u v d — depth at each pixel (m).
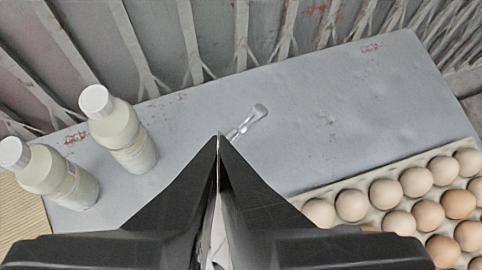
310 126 0.486
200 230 0.088
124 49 0.615
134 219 0.075
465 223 0.392
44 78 0.598
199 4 0.579
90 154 0.469
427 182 0.394
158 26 0.594
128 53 0.630
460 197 0.391
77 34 0.535
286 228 0.074
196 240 0.081
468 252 0.398
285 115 0.492
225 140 0.120
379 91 0.509
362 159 0.466
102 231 0.063
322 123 0.488
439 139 0.478
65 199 0.375
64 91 0.656
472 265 0.379
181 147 0.473
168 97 0.504
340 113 0.494
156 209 0.079
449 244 0.365
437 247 0.375
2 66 0.526
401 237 0.052
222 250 0.257
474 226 0.377
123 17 0.512
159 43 0.637
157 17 0.572
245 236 0.077
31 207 0.433
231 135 0.459
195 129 0.484
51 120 0.729
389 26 0.818
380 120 0.490
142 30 0.588
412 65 0.529
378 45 0.544
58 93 0.654
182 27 0.585
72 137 0.479
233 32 0.685
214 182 0.110
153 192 0.449
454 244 0.364
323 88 0.510
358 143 0.476
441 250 0.368
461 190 0.399
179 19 0.597
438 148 0.445
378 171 0.432
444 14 0.849
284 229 0.073
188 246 0.073
